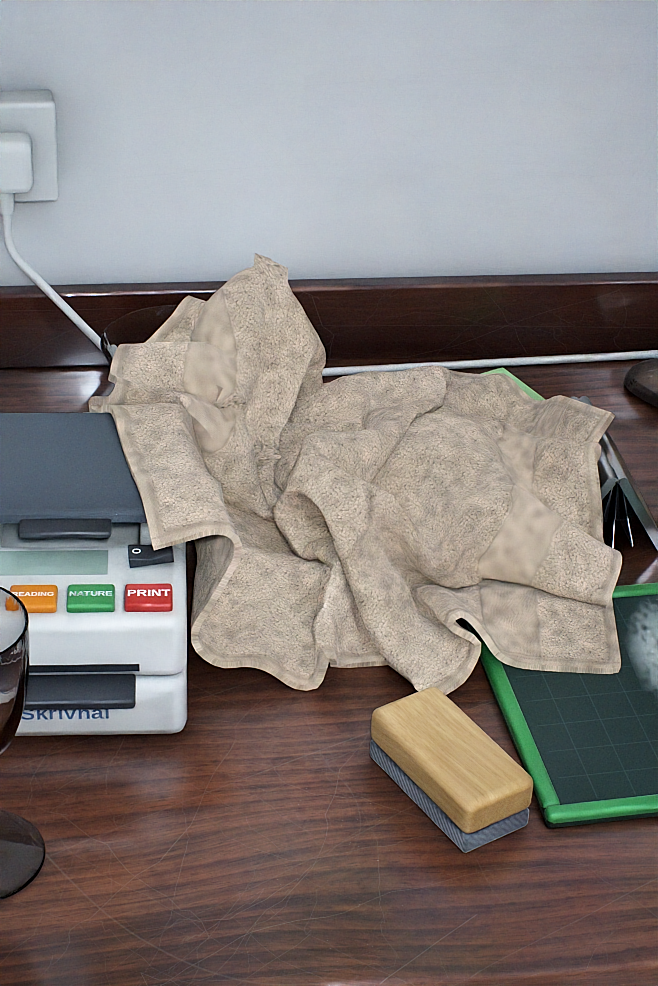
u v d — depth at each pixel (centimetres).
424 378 127.6
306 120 132.0
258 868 98.4
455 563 114.5
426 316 139.7
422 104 132.4
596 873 99.1
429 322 140.0
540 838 101.1
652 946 95.1
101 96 129.2
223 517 106.0
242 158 133.0
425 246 138.5
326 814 101.9
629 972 94.2
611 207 138.6
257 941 94.4
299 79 130.3
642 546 123.2
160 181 133.2
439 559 113.4
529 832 101.4
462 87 132.0
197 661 111.9
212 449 116.9
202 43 128.0
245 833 100.5
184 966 92.9
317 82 130.6
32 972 92.2
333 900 96.8
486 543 115.9
